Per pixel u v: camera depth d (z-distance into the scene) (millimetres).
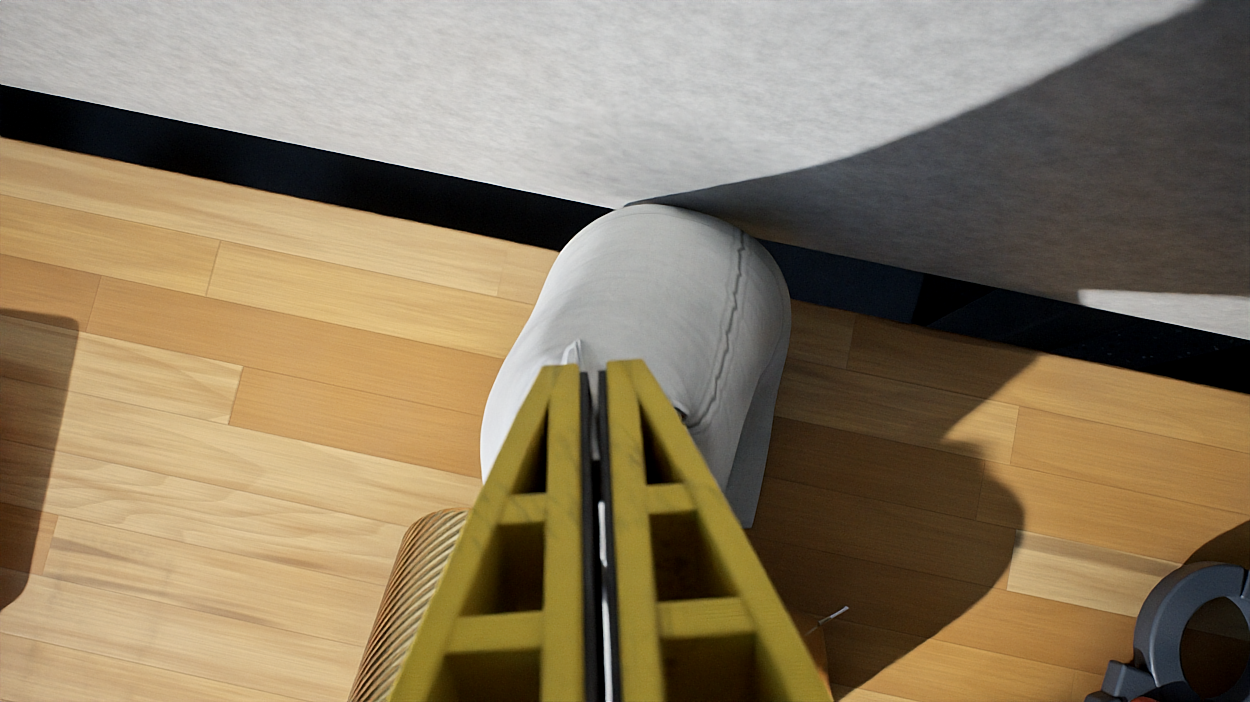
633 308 262
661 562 95
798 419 445
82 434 444
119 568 436
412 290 452
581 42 274
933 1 215
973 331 870
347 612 434
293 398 446
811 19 234
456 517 387
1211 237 319
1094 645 432
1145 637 411
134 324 450
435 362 448
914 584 436
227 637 432
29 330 450
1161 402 446
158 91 403
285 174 1120
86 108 1130
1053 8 208
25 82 432
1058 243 356
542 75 303
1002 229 354
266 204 457
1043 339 771
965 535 439
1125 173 284
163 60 363
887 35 234
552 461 97
